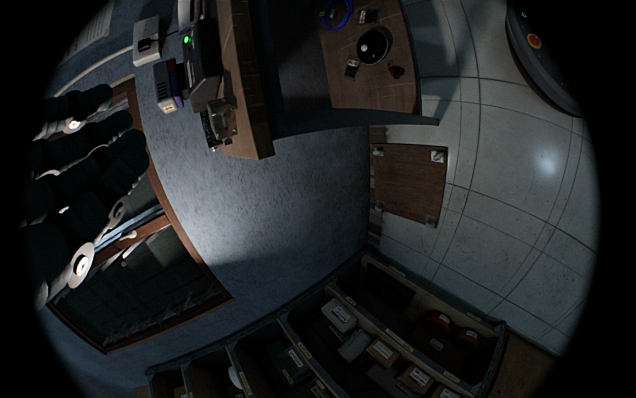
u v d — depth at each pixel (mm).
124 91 191
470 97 330
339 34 382
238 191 553
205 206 495
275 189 641
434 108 489
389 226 1026
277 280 825
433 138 564
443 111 462
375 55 317
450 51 276
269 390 641
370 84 434
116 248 315
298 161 657
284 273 837
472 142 415
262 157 153
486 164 395
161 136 328
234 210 567
